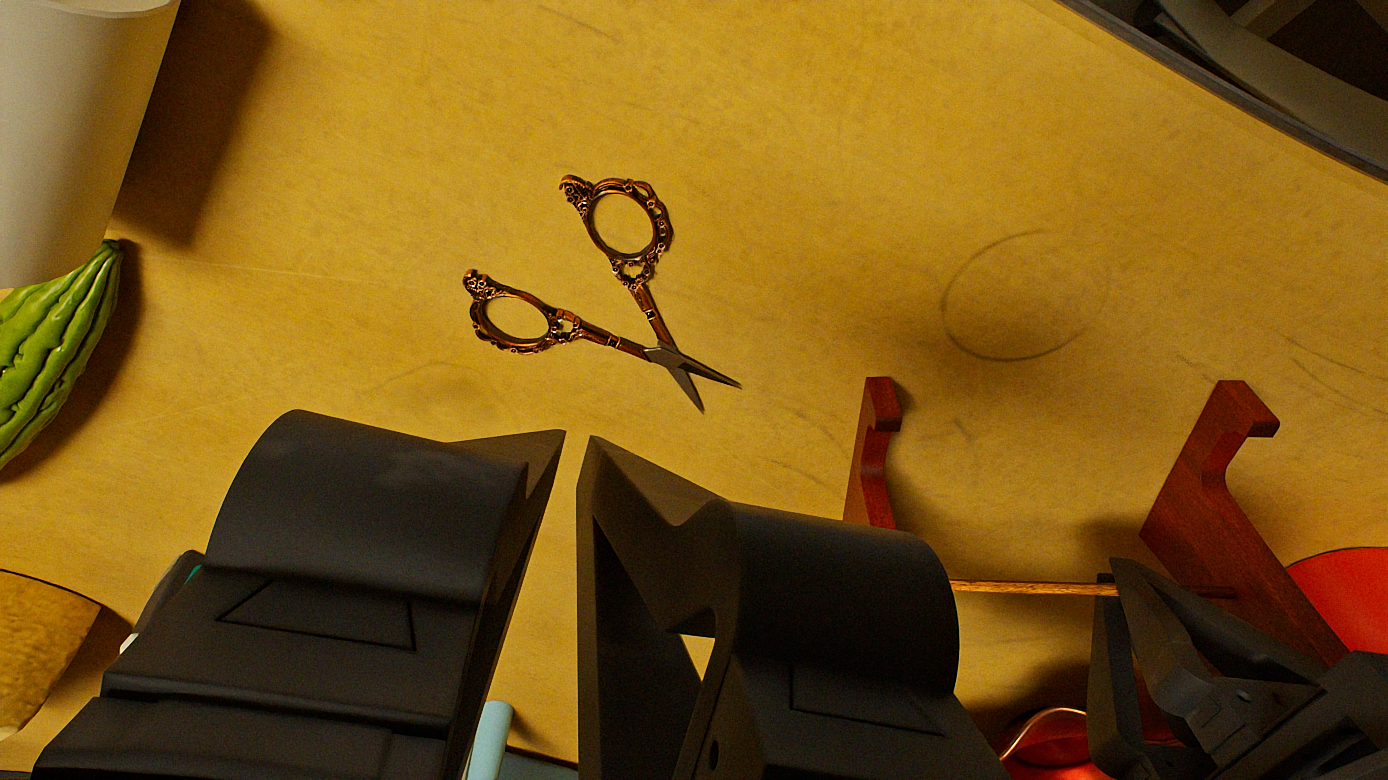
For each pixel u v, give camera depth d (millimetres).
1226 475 387
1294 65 829
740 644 65
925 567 72
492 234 319
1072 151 290
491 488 64
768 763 53
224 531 58
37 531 444
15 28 205
